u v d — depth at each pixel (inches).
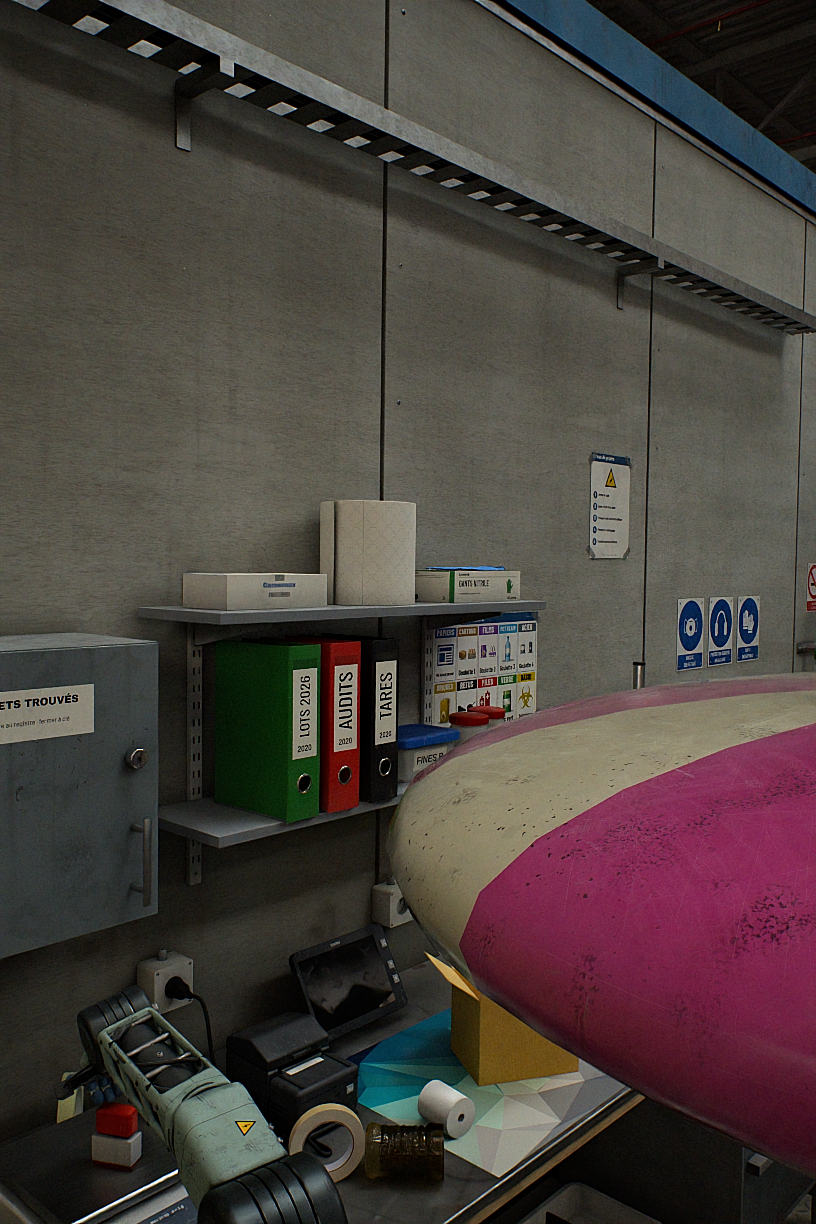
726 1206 95.16
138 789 59.68
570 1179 107.09
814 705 16.92
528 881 13.02
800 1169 10.09
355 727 71.83
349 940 81.54
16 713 53.96
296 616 68.00
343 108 76.00
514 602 85.91
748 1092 9.66
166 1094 40.50
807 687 18.87
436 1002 85.46
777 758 14.23
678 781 14.14
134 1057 44.85
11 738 53.81
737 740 15.34
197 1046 75.48
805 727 15.55
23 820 54.50
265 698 68.72
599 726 17.88
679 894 11.51
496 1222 100.96
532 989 11.85
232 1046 68.07
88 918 57.59
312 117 76.91
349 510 75.69
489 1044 71.82
